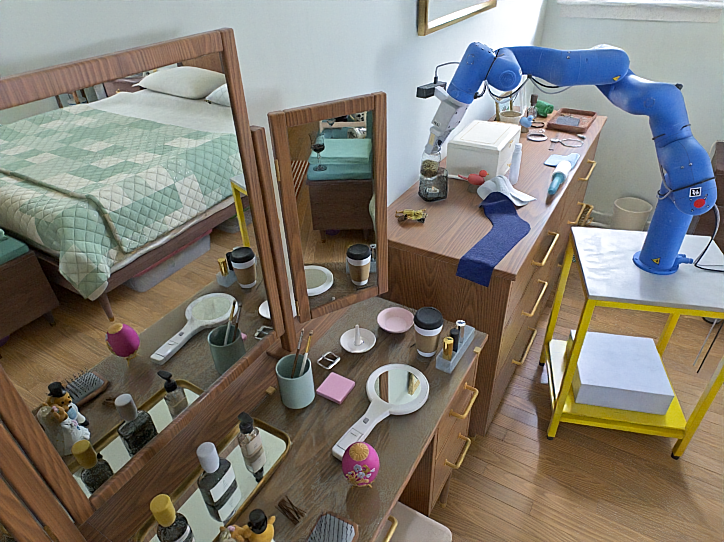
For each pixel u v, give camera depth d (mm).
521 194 1581
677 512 1539
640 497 1583
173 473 897
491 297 1311
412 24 1377
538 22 2518
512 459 1713
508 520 1538
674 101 1189
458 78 1230
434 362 1103
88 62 565
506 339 1458
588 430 1799
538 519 1538
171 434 855
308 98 1066
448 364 1069
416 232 1413
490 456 1726
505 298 1289
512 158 1603
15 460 616
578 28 2547
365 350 1111
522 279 1408
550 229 1641
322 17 1033
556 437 1780
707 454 1702
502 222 1436
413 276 1418
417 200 1580
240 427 872
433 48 1535
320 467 896
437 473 1165
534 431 1804
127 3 670
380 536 1069
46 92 535
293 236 977
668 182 1343
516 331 1602
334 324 1222
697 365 2042
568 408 1701
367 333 1166
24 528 637
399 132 1490
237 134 805
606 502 1574
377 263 1132
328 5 1039
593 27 2511
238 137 807
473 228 1420
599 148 2792
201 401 901
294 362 1000
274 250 964
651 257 1456
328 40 1071
